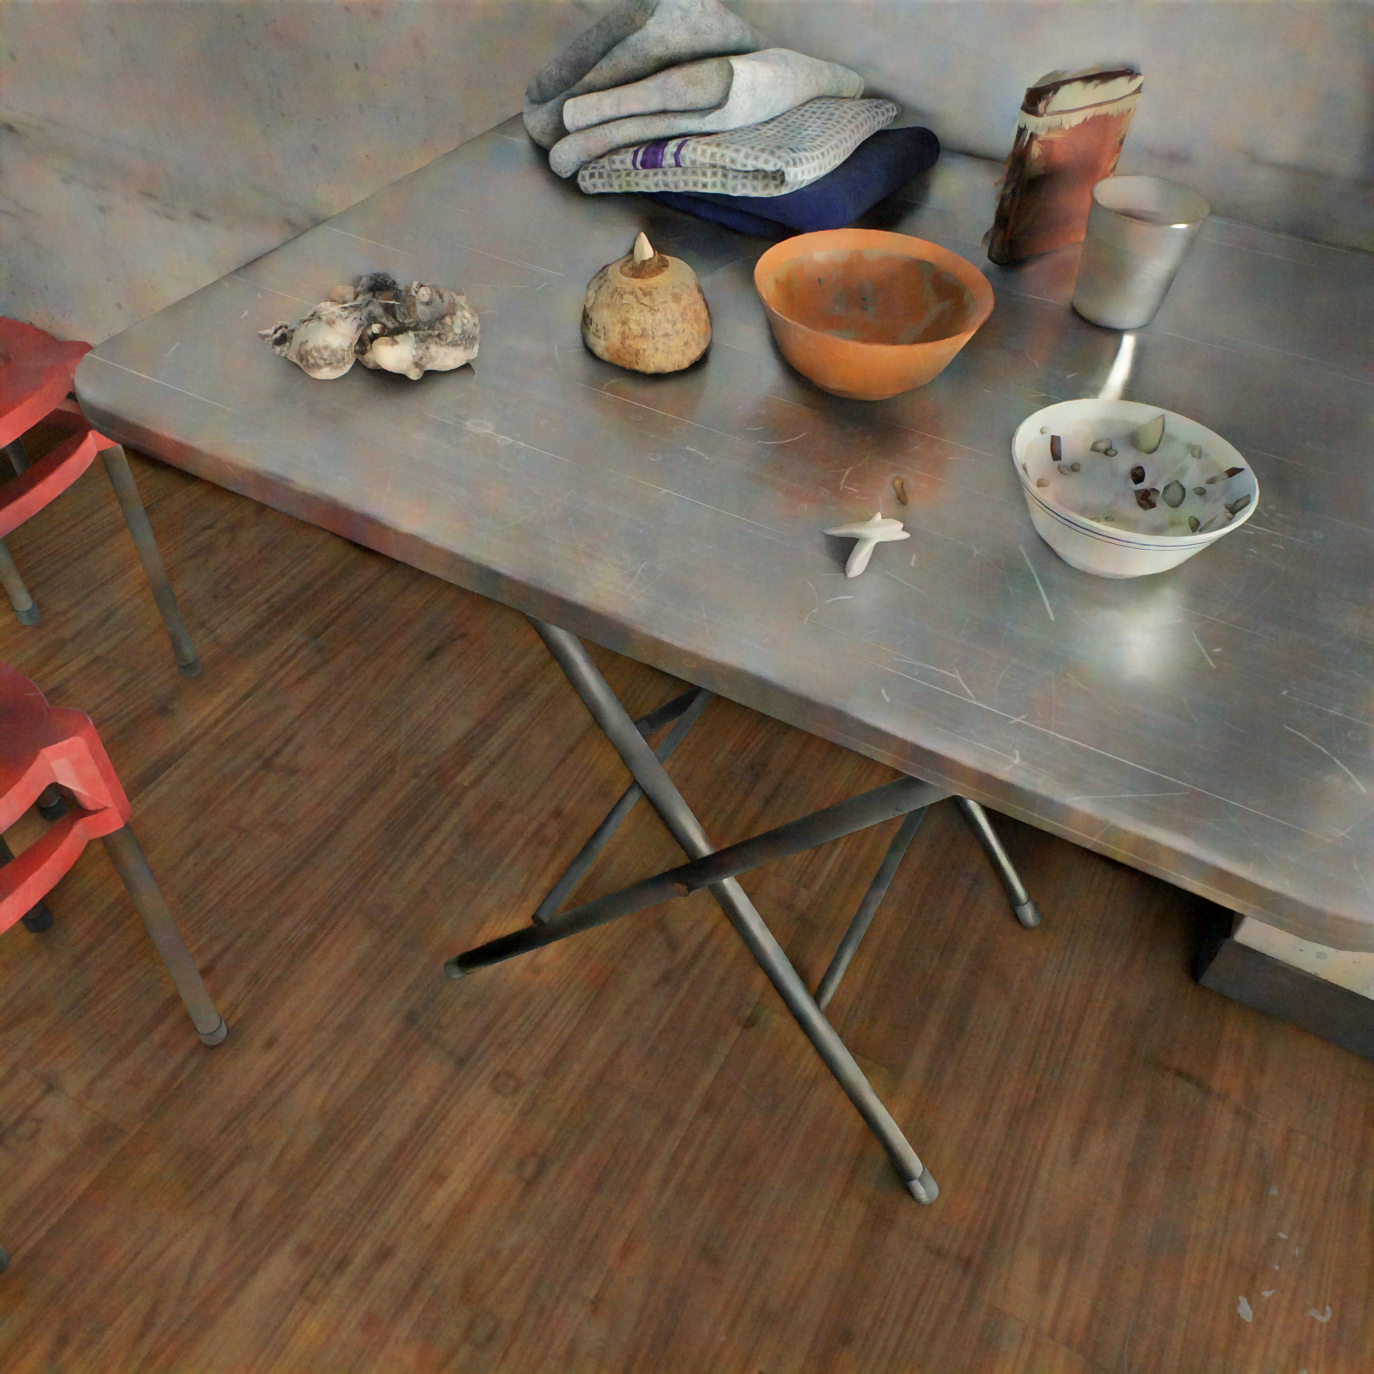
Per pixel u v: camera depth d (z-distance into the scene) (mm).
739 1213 1111
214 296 772
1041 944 1333
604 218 882
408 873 1355
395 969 1269
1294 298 846
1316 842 503
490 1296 1051
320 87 1315
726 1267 1077
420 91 1255
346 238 838
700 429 696
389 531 625
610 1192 1118
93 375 700
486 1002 1247
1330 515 667
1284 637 593
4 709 881
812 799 1462
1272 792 521
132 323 1745
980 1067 1226
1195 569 627
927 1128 1178
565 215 882
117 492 1338
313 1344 1018
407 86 1259
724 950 1306
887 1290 1071
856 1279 1076
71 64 1476
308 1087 1174
